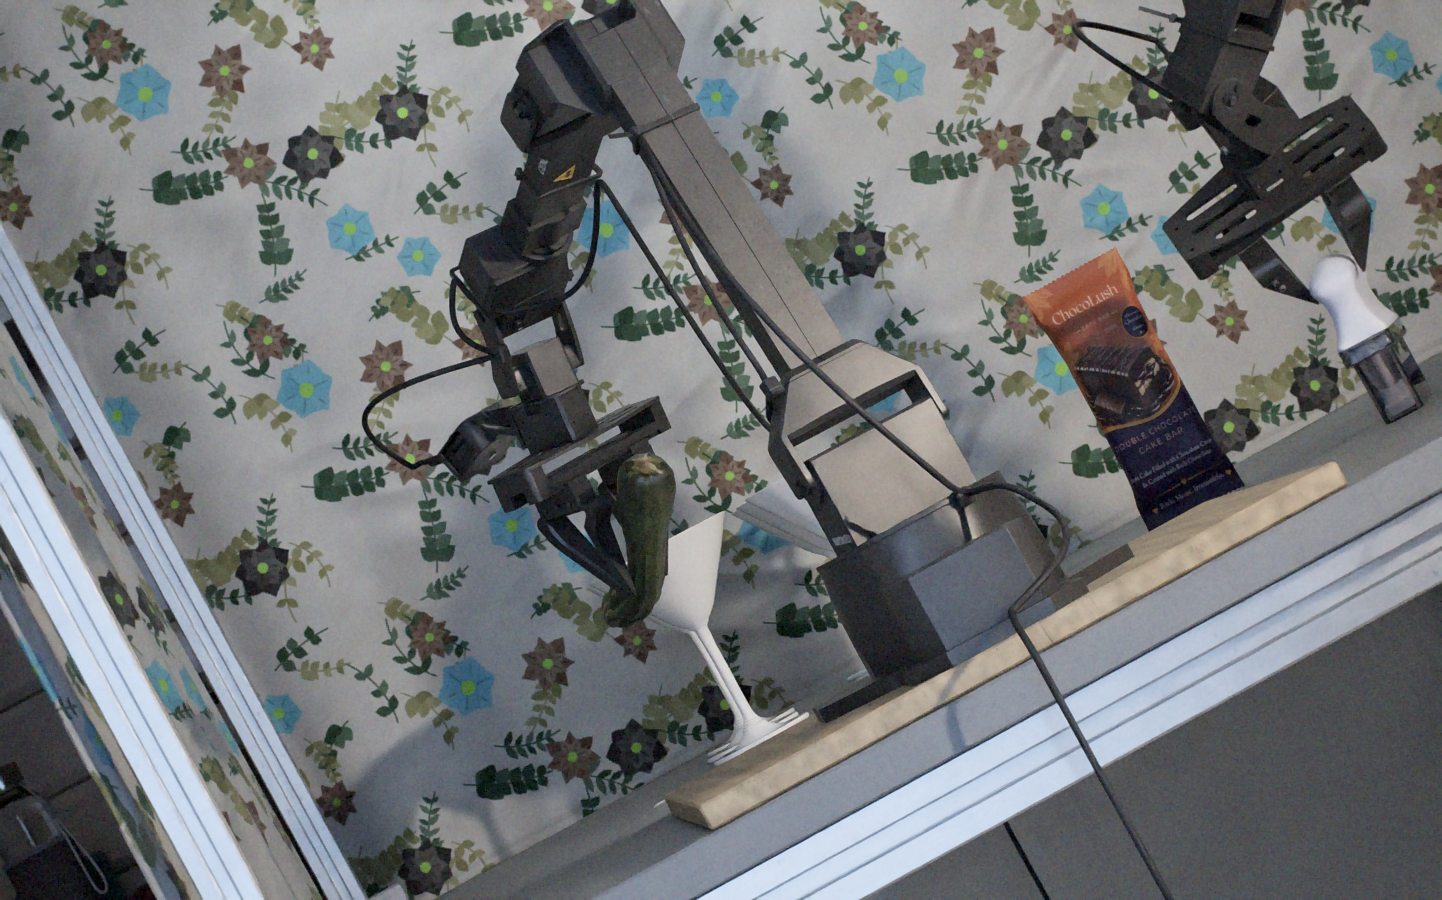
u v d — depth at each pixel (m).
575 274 3.567
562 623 3.547
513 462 3.556
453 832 3.532
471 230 3.568
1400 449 2.367
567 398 2.832
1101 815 3.666
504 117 2.573
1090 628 2.255
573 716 3.539
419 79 3.573
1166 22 3.619
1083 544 3.573
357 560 3.544
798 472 2.439
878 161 3.591
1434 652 3.696
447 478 3.548
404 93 3.571
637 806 3.148
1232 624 2.269
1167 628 2.257
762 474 3.558
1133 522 3.501
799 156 3.589
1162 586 2.276
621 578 2.832
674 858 2.232
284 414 3.548
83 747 2.223
